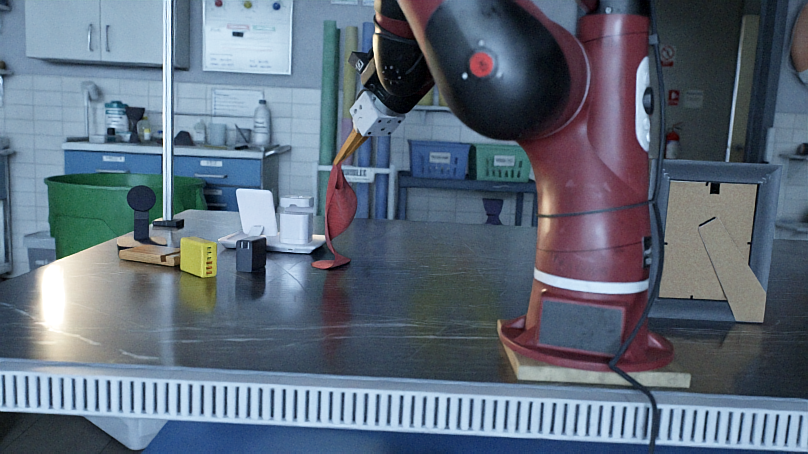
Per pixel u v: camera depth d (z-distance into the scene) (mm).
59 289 1096
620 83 803
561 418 761
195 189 2904
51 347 832
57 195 2722
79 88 3866
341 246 1590
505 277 1347
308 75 3888
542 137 832
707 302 1101
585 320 813
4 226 3919
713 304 1103
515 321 909
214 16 3813
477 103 673
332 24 3443
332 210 1382
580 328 816
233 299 1088
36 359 790
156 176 3246
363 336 934
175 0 3563
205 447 1798
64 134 3901
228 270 1289
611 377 797
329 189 1374
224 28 3823
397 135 3943
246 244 1278
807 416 758
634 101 808
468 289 1233
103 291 1098
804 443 762
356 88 3904
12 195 3944
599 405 762
